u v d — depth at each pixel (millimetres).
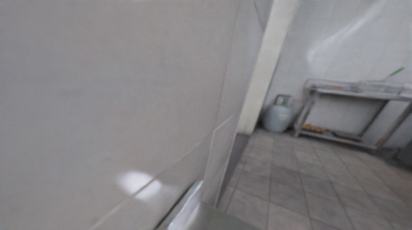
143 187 111
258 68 1359
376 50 1469
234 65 212
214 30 127
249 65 305
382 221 744
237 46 196
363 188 977
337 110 1779
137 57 70
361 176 1105
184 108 125
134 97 76
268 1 269
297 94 1899
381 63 1486
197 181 213
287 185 934
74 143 57
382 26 1397
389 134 1349
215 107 198
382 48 1447
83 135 59
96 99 59
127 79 69
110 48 58
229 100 252
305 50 1706
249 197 810
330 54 1626
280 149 1403
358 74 1587
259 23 263
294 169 1108
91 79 55
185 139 147
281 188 901
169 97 101
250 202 778
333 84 1707
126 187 92
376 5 1368
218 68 163
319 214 749
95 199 75
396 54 1422
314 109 1878
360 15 1432
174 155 137
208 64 138
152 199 128
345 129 1813
